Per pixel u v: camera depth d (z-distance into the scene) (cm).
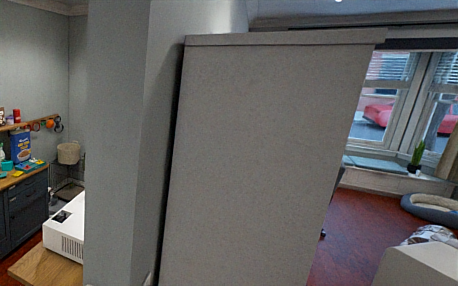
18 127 313.0
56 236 93.7
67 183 422.0
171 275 74.3
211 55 57.6
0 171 274.2
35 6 305.2
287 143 53.6
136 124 48.6
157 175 64.1
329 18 390.8
